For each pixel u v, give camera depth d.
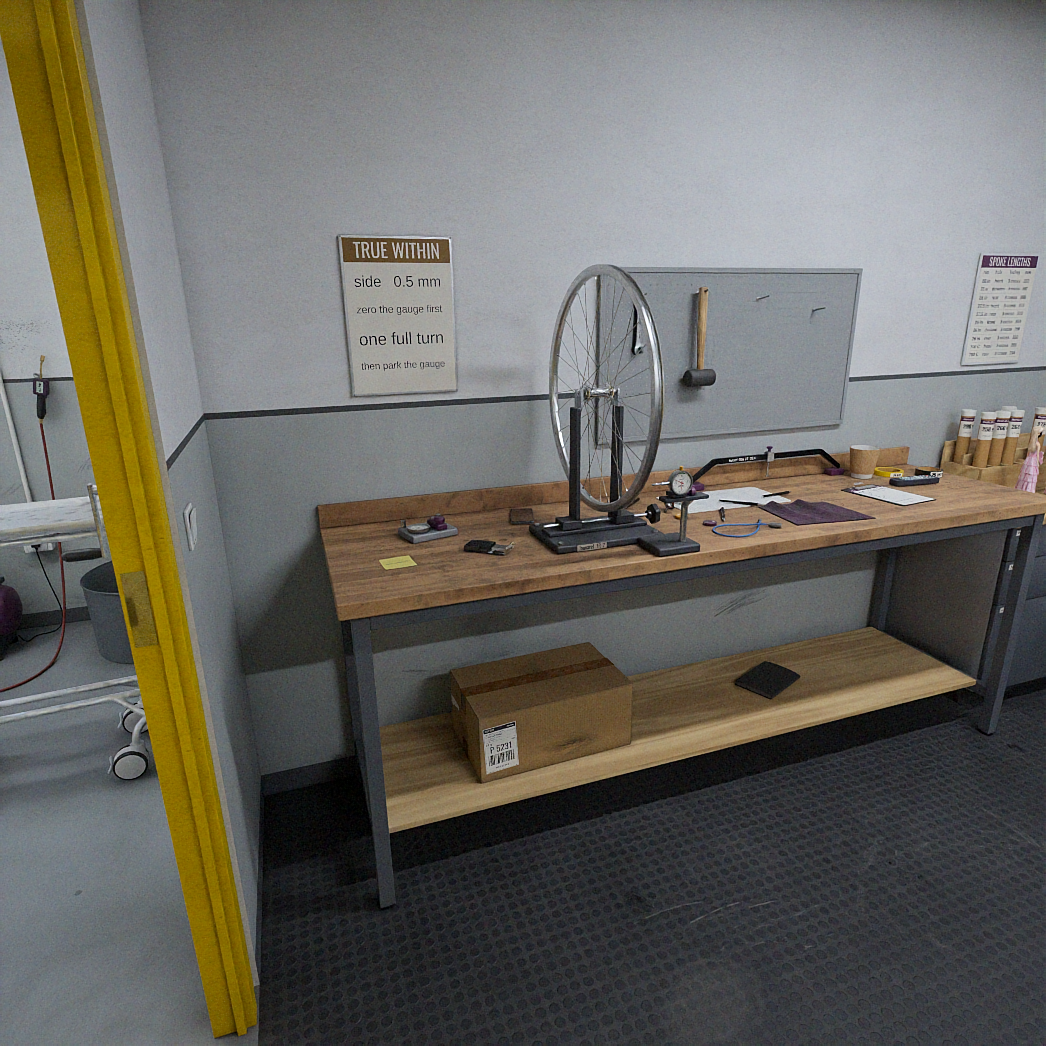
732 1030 1.467
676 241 2.153
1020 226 2.601
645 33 1.944
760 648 2.770
